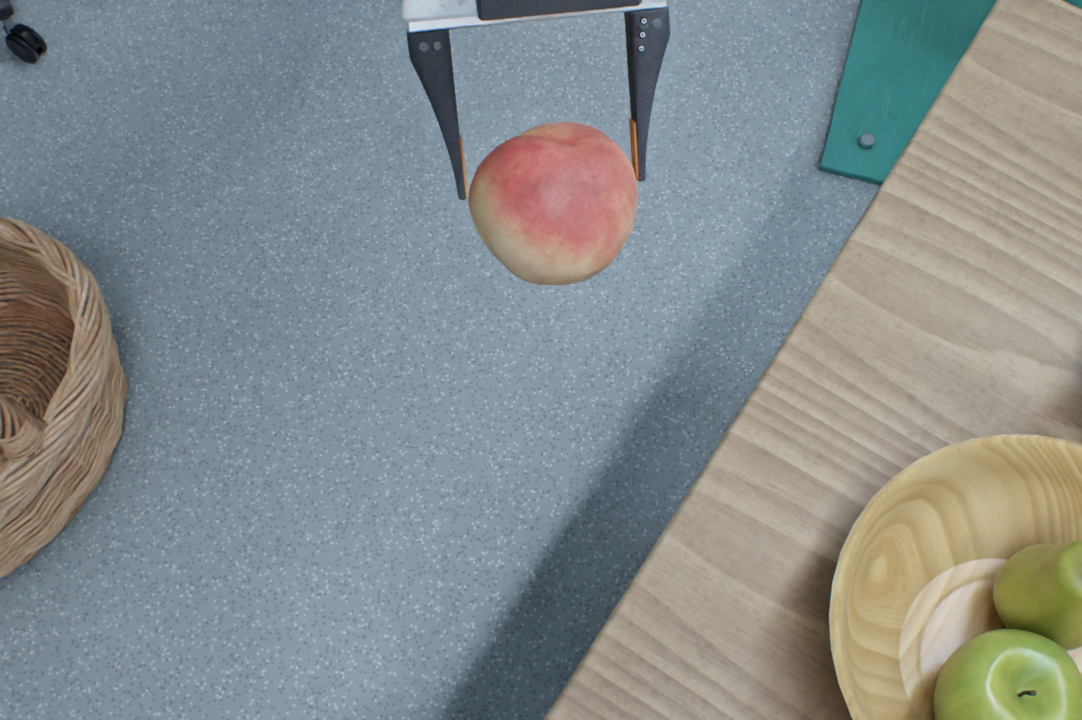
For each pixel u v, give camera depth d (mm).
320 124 1808
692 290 1702
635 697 766
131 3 1894
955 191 900
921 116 1792
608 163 655
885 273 875
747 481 818
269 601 1544
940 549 780
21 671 1513
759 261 1718
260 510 1589
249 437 1626
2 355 1665
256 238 1738
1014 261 878
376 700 1498
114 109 1821
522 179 645
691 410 1636
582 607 1539
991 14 960
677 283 1706
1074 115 924
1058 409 835
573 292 1702
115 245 1735
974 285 871
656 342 1673
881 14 1860
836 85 1828
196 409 1642
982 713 688
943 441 827
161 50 1860
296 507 1590
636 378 1654
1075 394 839
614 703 765
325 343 1676
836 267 877
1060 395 839
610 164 655
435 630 1529
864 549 746
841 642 709
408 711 1493
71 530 1580
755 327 1681
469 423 1631
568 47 1856
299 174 1776
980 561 786
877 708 732
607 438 1622
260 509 1589
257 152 1791
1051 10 961
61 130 1808
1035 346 853
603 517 1582
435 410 1639
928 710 752
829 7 1881
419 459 1613
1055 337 855
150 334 1683
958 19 1856
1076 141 915
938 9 1863
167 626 1533
